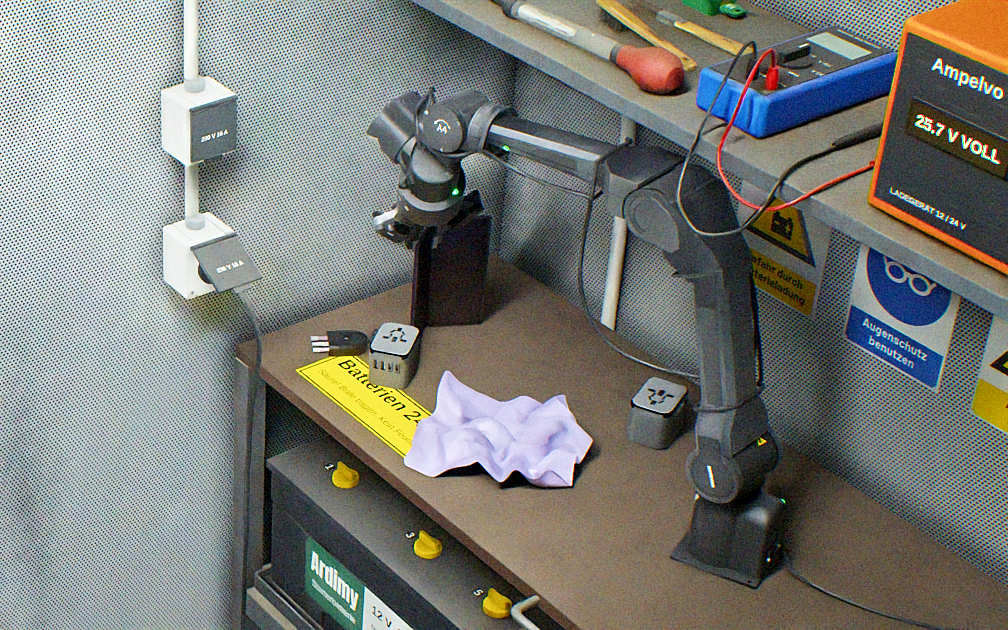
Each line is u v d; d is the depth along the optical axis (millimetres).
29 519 2538
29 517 2536
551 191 2607
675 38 2139
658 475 2300
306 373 2497
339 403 2441
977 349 2084
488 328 2565
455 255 2514
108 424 2528
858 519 2220
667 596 2128
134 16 2249
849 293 2214
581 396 2434
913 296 2136
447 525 2254
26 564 2573
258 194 2470
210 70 2340
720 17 2178
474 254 2514
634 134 2424
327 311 2629
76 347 2440
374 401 2442
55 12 2194
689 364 2478
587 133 2510
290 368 2508
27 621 2623
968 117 1692
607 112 2466
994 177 1688
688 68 2070
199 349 2546
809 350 2293
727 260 2006
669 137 1993
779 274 2297
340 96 2461
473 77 2560
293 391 2467
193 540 2710
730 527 2125
